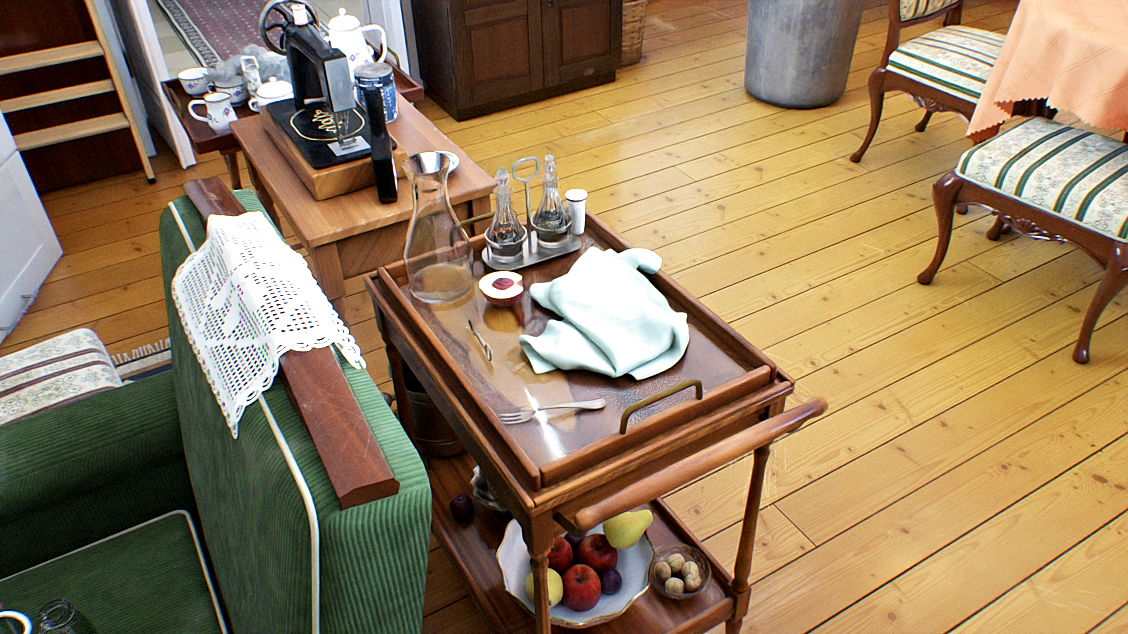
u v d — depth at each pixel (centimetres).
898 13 296.3
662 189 318.8
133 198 320.7
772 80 364.6
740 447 108.4
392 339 147.1
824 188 317.4
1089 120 226.0
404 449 91.3
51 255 284.3
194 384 115.3
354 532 86.2
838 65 359.3
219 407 104.5
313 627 91.9
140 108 336.6
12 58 293.5
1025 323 252.9
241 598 111.7
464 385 120.5
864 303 262.0
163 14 484.6
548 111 374.0
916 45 303.4
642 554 153.7
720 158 337.1
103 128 310.0
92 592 132.6
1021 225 235.5
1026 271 273.6
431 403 172.3
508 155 342.3
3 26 294.9
